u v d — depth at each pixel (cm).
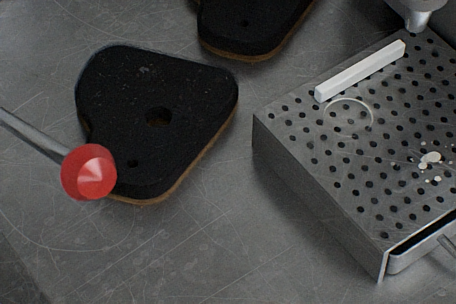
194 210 99.9
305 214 99.7
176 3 115.2
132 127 101.9
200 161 103.1
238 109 106.9
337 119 99.9
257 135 101.8
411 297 94.9
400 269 95.7
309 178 96.8
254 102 107.4
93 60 106.7
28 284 93.9
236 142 104.5
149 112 103.7
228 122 105.9
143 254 97.1
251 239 98.1
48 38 112.1
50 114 106.3
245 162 103.1
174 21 113.7
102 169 65.3
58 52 111.0
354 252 96.4
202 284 95.4
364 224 93.2
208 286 95.3
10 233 98.3
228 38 108.7
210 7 111.0
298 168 97.7
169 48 111.5
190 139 101.1
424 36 106.0
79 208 99.9
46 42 111.8
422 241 94.5
